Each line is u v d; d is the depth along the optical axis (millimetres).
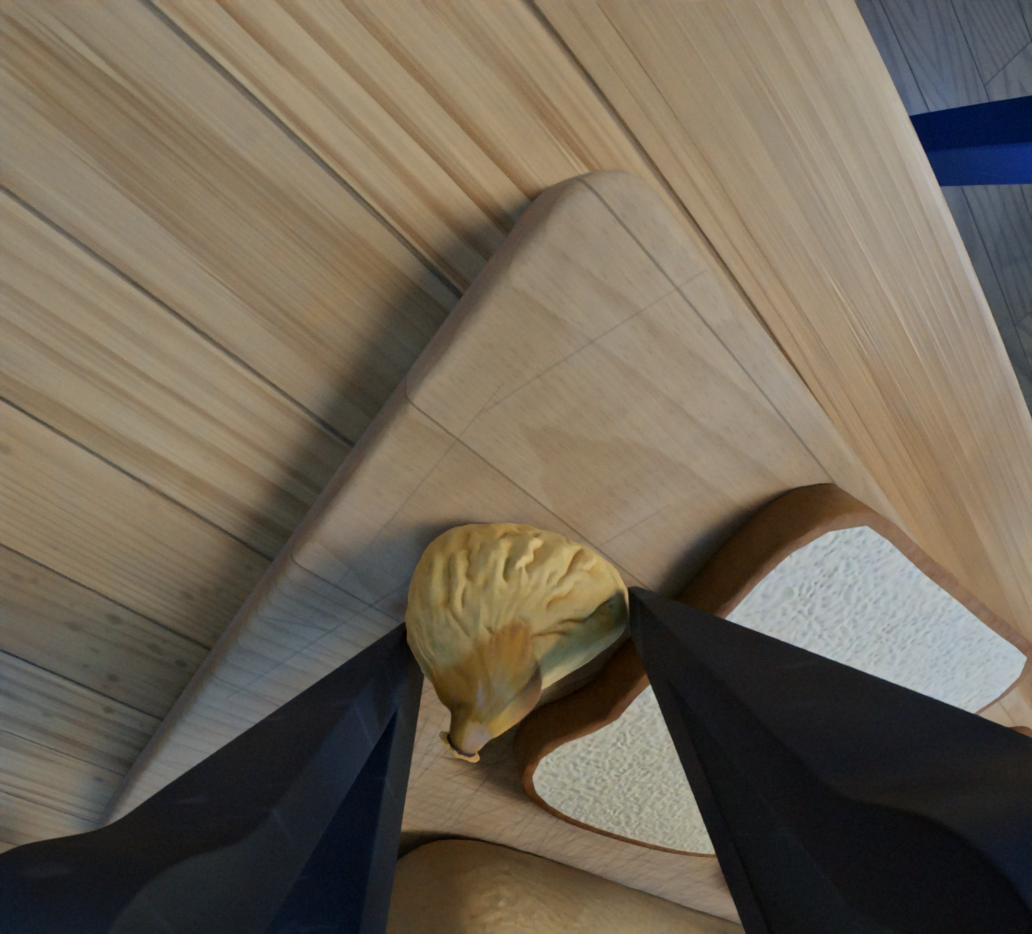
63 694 159
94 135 82
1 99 78
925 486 132
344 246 95
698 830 162
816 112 86
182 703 140
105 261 93
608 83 82
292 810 57
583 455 99
